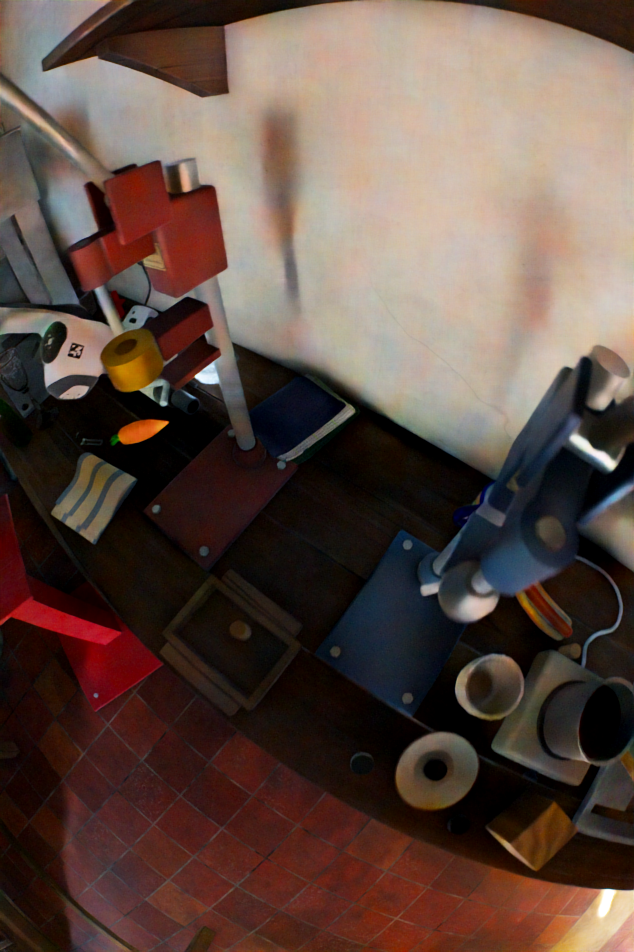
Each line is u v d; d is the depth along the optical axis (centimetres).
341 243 47.2
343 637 49.0
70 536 57.3
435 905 67.8
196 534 56.9
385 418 71.3
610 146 17.0
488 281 38.9
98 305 98.2
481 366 49.5
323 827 90.7
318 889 75.2
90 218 76.3
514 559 15.8
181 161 22.9
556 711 35.3
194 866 77.7
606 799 32.2
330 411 67.2
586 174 21.3
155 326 33.3
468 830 33.8
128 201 20.3
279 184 43.7
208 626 49.7
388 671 46.4
